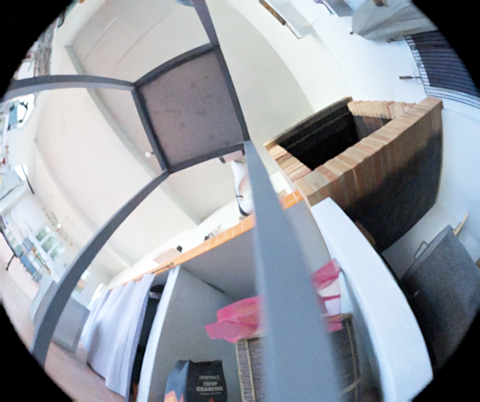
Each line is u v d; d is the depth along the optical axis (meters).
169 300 0.582
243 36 1.482
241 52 1.645
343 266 0.334
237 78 1.884
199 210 3.108
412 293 0.219
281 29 1.052
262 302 0.062
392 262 0.614
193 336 0.543
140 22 1.033
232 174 2.716
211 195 2.930
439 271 0.142
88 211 3.158
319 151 1.444
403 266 0.536
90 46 0.941
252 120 2.240
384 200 0.506
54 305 0.067
